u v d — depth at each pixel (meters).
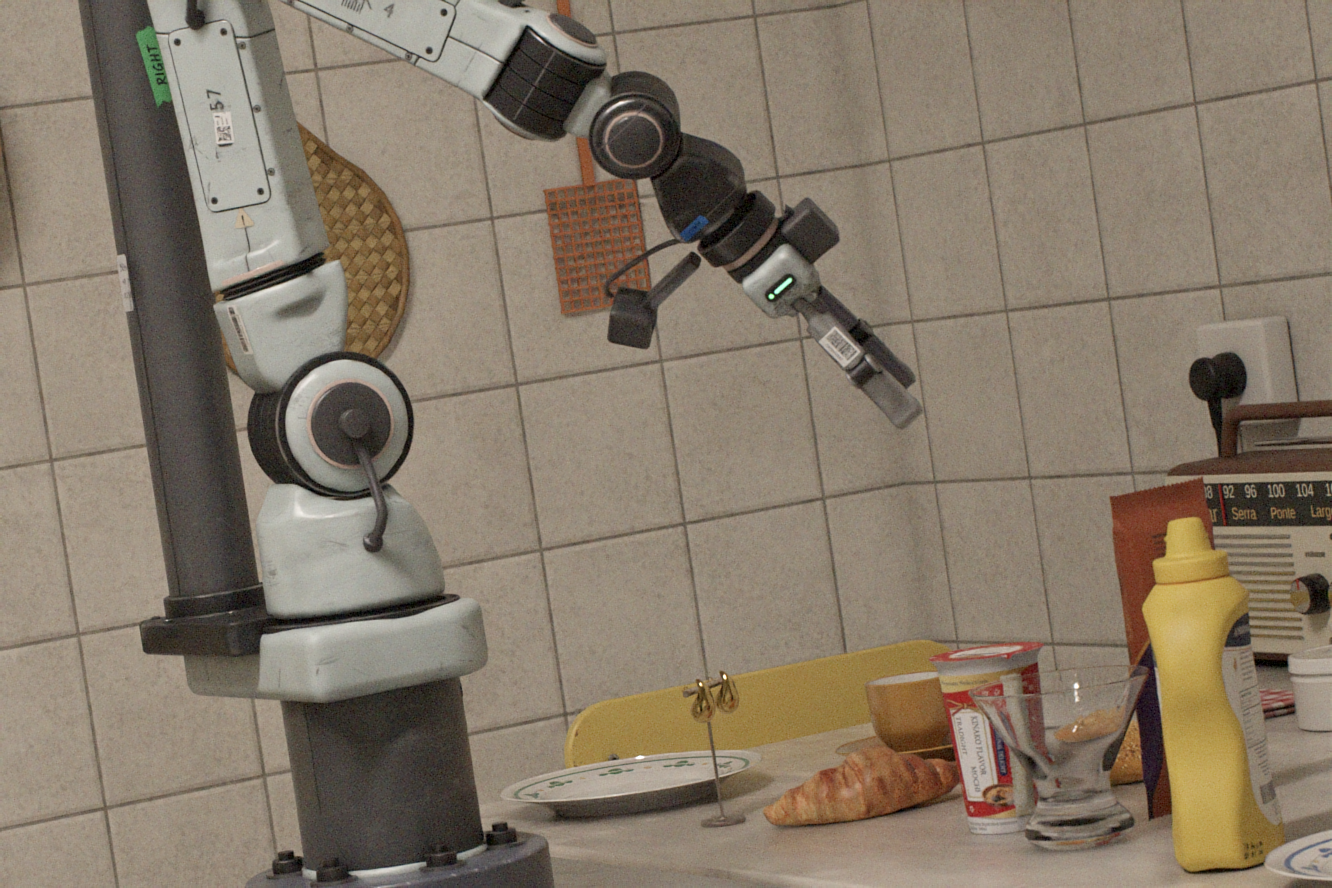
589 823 2.633
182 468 2.139
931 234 3.454
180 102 2.049
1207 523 2.293
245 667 2.097
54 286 3.220
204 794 3.273
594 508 3.428
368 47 3.339
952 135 3.399
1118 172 3.190
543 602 3.406
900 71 3.457
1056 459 3.336
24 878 3.207
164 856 3.258
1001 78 3.318
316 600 2.050
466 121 3.378
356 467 2.051
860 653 3.051
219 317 2.088
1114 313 3.227
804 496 3.516
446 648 2.050
